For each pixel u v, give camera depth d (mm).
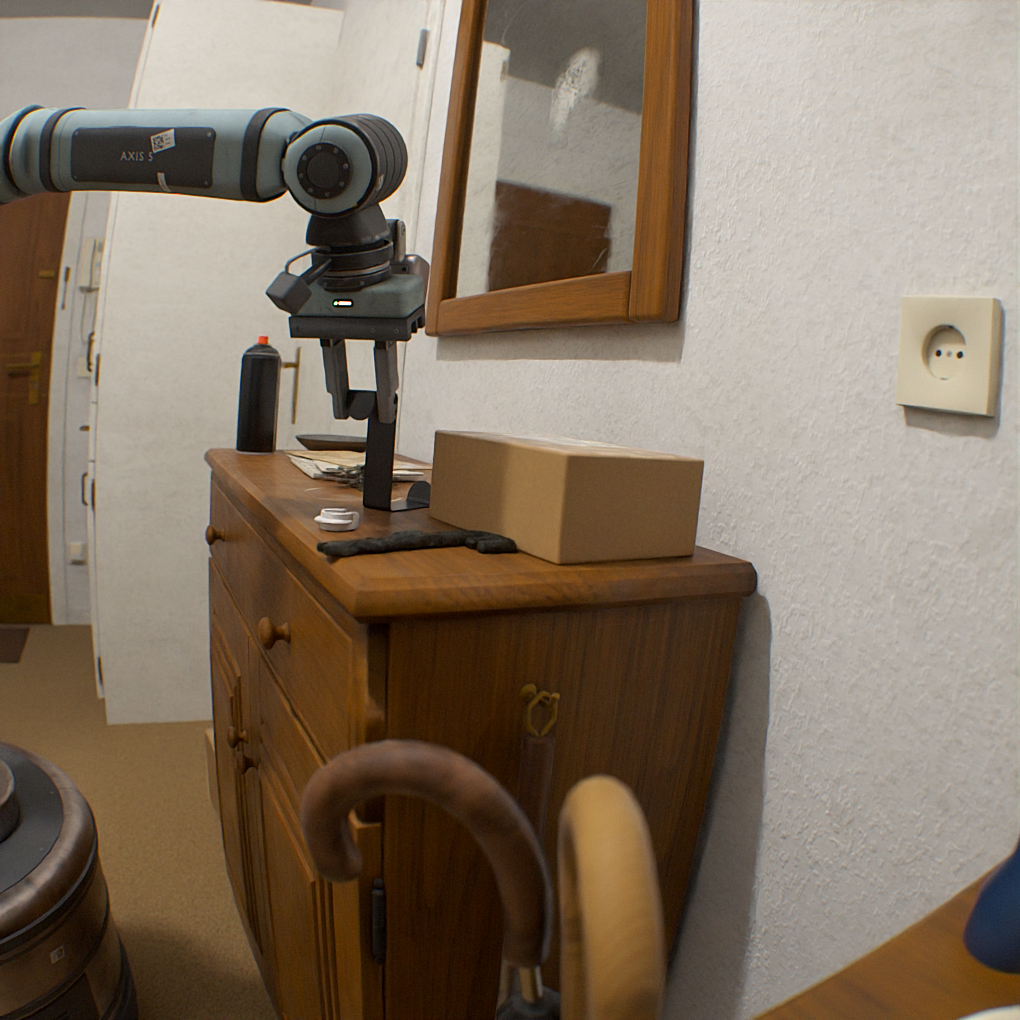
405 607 482
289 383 2155
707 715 649
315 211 577
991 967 253
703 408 707
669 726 629
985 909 265
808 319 590
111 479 1956
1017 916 248
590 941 211
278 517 684
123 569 2014
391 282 623
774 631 630
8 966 629
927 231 479
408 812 526
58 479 2723
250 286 2044
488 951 588
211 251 1969
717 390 690
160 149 567
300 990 734
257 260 2037
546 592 529
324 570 530
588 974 209
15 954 641
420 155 1314
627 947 204
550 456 561
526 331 996
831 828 562
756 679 648
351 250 598
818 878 568
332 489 851
